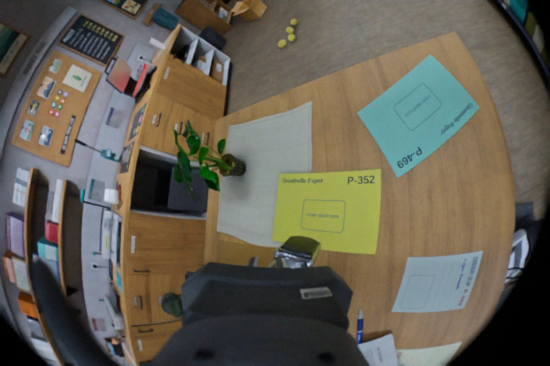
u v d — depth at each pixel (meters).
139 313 0.818
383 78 0.297
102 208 1.269
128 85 1.739
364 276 0.206
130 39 2.010
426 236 0.167
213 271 0.106
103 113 1.640
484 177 0.121
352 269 0.225
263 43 2.187
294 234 0.315
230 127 0.560
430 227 0.168
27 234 0.626
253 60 2.201
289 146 0.400
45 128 1.101
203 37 2.670
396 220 0.212
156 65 1.819
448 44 0.202
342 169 0.307
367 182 0.265
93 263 1.104
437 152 0.197
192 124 1.735
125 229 1.046
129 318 0.741
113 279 1.060
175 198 1.495
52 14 1.140
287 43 1.890
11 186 0.698
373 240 0.222
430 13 0.851
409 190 0.214
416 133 0.229
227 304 0.071
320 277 0.095
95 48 1.612
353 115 0.324
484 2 0.402
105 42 1.716
